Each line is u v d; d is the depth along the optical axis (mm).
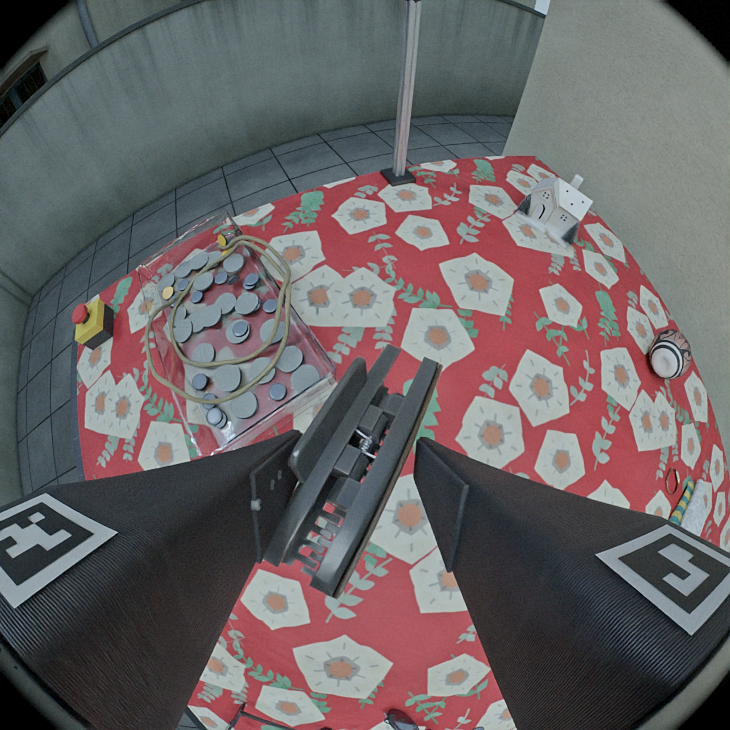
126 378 394
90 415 370
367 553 321
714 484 308
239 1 643
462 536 51
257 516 52
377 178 546
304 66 1371
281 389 382
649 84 204
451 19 1143
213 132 1576
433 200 522
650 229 474
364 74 1599
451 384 394
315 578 63
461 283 451
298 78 1456
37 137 580
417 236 485
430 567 313
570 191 420
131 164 1386
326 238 482
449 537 55
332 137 1999
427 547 323
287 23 961
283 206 516
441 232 490
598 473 345
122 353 410
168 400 383
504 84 1924
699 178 252
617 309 446
